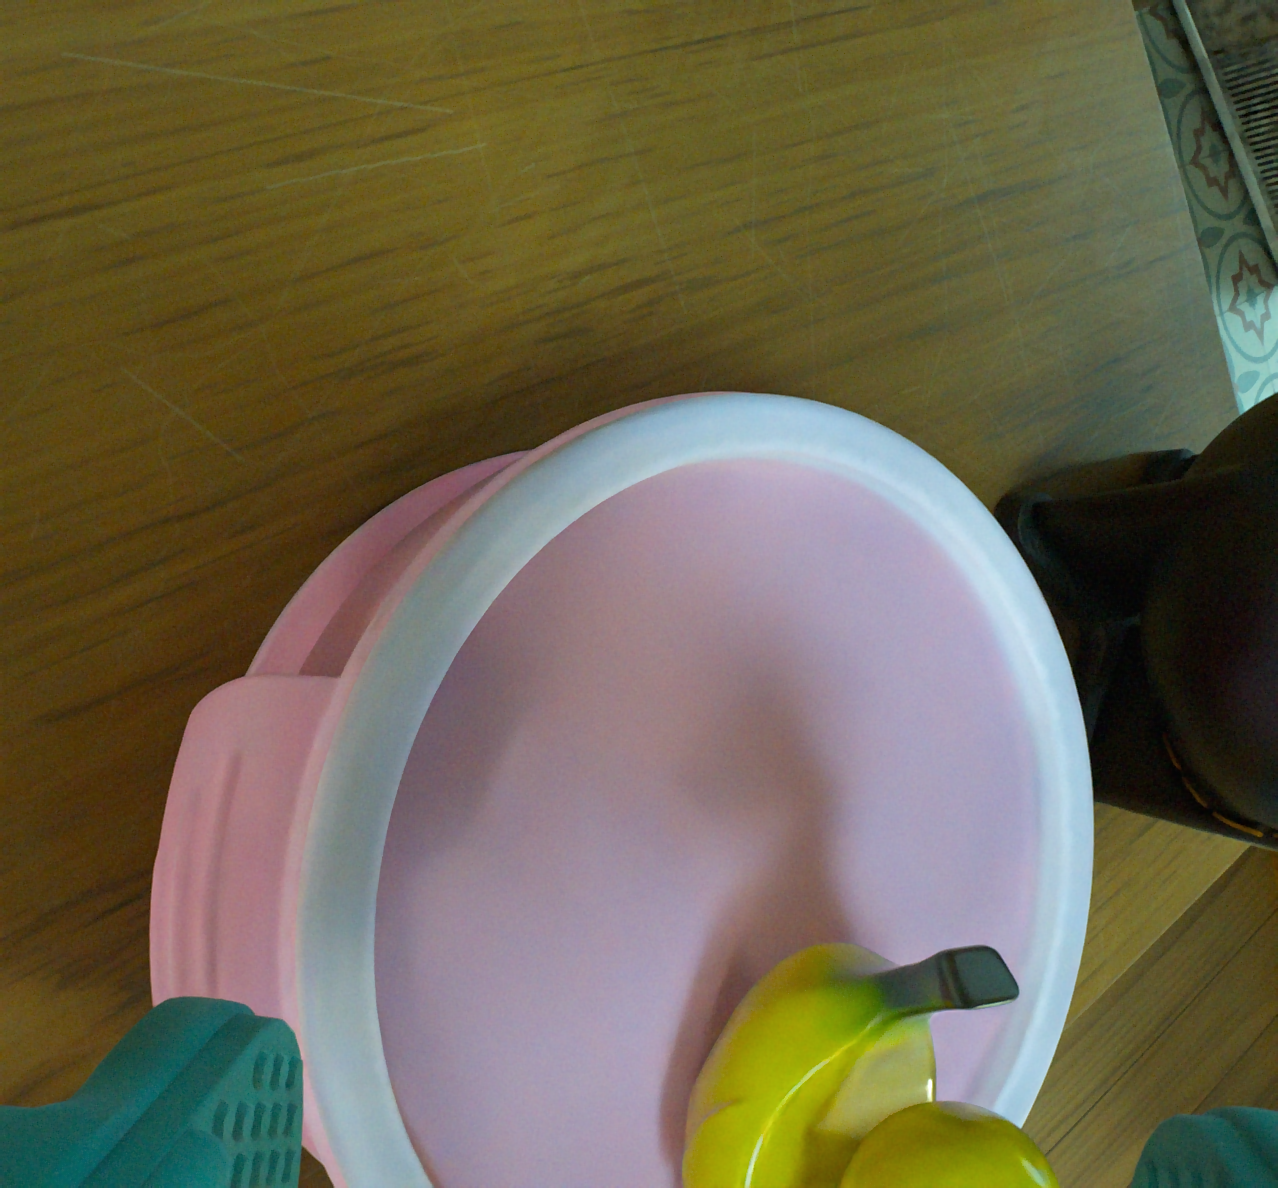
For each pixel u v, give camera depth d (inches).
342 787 5.39
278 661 7.12
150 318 6.82
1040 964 8.01
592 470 6.06
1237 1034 67.50
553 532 5.99
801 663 7.15
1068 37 11.19
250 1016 4.01
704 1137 6.11
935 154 10.18
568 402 8.27
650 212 8.64
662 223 8.69
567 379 8.27
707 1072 6.30
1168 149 12.02
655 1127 6.59
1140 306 11.69
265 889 5.46
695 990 6.73
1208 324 12.33
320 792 5.46
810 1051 5.99
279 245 7.22
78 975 6.58
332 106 7.39
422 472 7.71
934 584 7.74
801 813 7.14
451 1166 5.94
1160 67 64.20
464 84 7.87
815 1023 6.02
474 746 6.03
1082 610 10.77
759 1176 5.97
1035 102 10.90
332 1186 7.34
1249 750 8.60
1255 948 68.39
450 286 7.81
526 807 6.18
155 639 6.83
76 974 6.58
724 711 6.85
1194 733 9.05
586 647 6.38
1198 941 65.22
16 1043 6.40
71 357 6.59
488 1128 6.05
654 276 8.65
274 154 7.20
